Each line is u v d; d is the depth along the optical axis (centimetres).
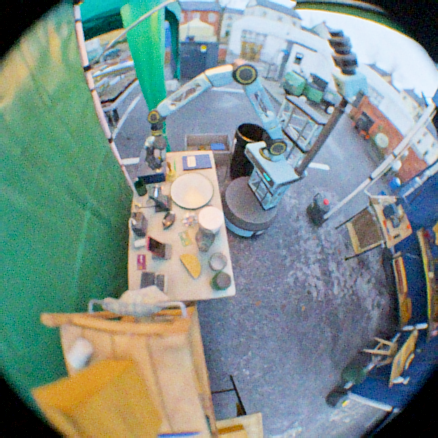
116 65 293.0
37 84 16.4
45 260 31.4
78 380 9.8
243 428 33.6
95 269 63.5
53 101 28.1
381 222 107.0
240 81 53.3
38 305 23.0
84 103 47.8
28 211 25.4
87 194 61.3
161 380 21.1
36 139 25.9
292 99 75.1
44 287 28.1
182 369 23.0
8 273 15.2
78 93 41.2
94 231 66.8
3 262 14.2
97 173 71.0
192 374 22.7
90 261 59.9
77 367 15.8
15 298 15.1
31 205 26.9
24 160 22.2
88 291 53.0
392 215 99.6
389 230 104.5
